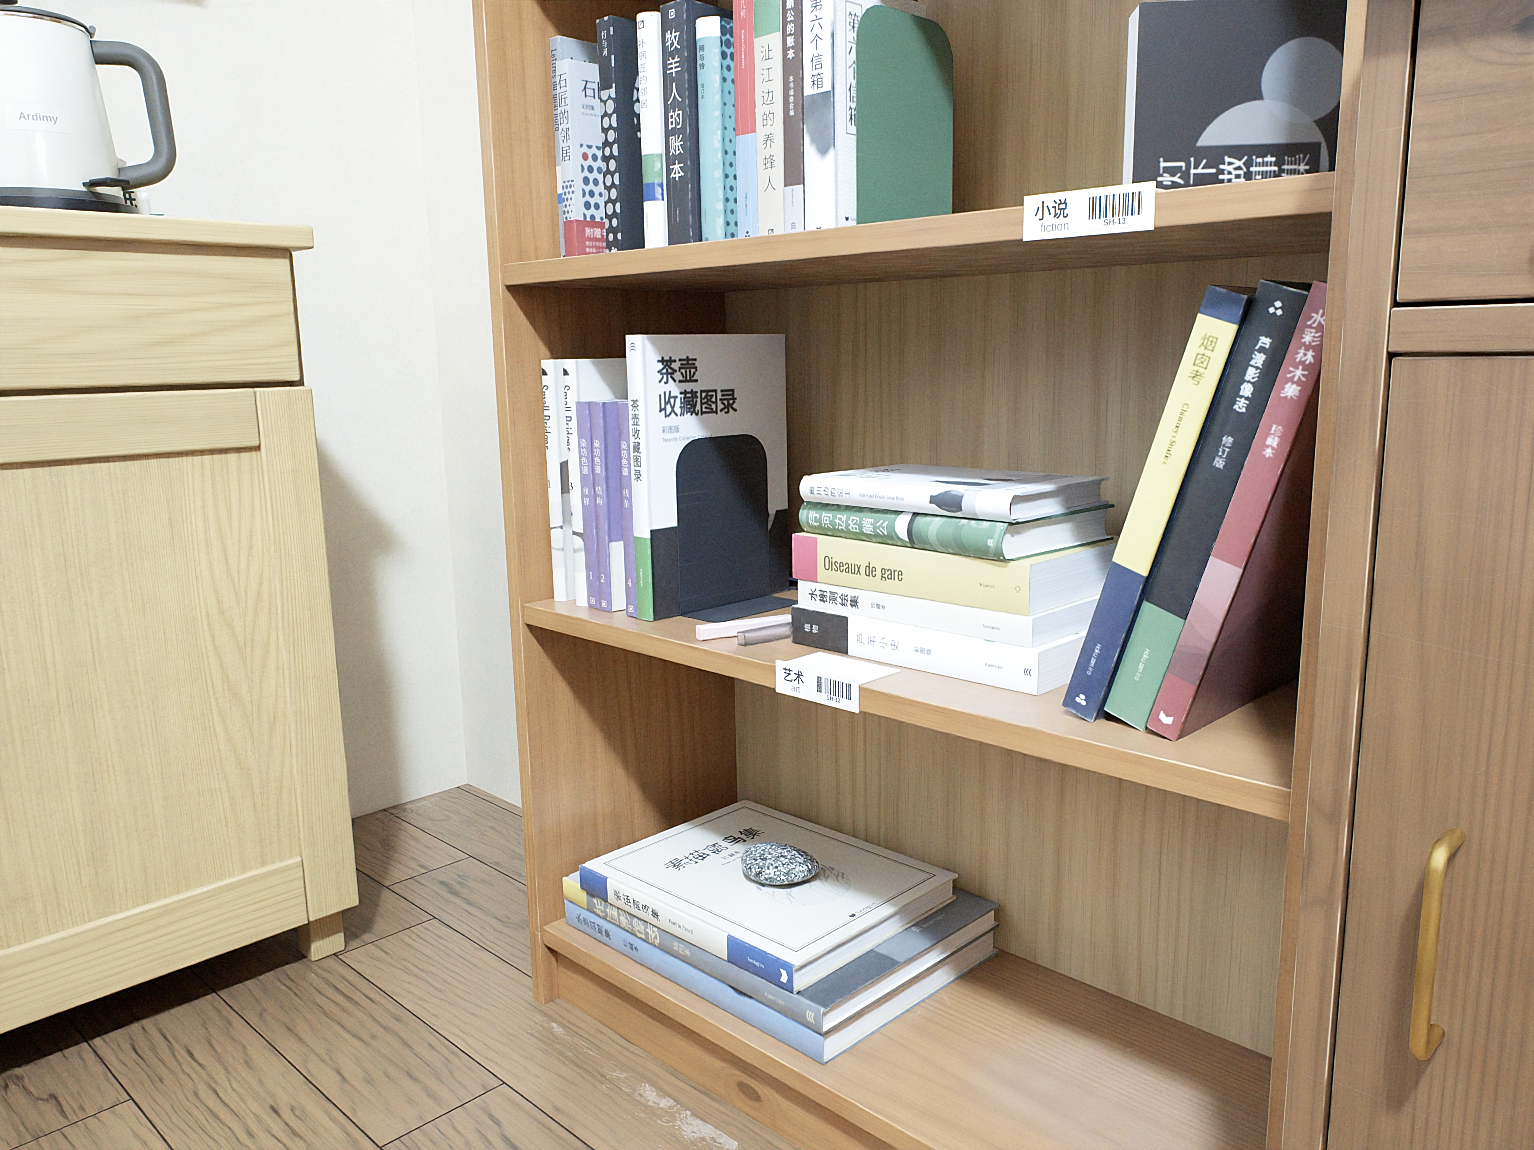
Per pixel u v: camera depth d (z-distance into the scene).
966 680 0.883
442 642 1.854
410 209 1.728
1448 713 0.539
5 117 1.137
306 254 1.628
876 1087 0.966
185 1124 1.075
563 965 1.259
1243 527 0.688
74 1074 1.154
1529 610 0.510
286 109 1.585
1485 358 0.508
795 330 1.255
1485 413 0.511
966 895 1.181
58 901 1.136
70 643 1.116
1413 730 0.551
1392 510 0.543
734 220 1.004
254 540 1.227
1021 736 0.780
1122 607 0.750
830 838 1.258
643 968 1.159
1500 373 0.504
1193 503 0.713
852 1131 0.977
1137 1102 0.941
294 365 1.230
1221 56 0.757
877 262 0.897
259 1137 1.056
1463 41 0.492
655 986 1.125
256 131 1.561
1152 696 0.751
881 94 0.885
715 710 1.392
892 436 1.184
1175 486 0.713
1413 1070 0.574
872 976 1.032
